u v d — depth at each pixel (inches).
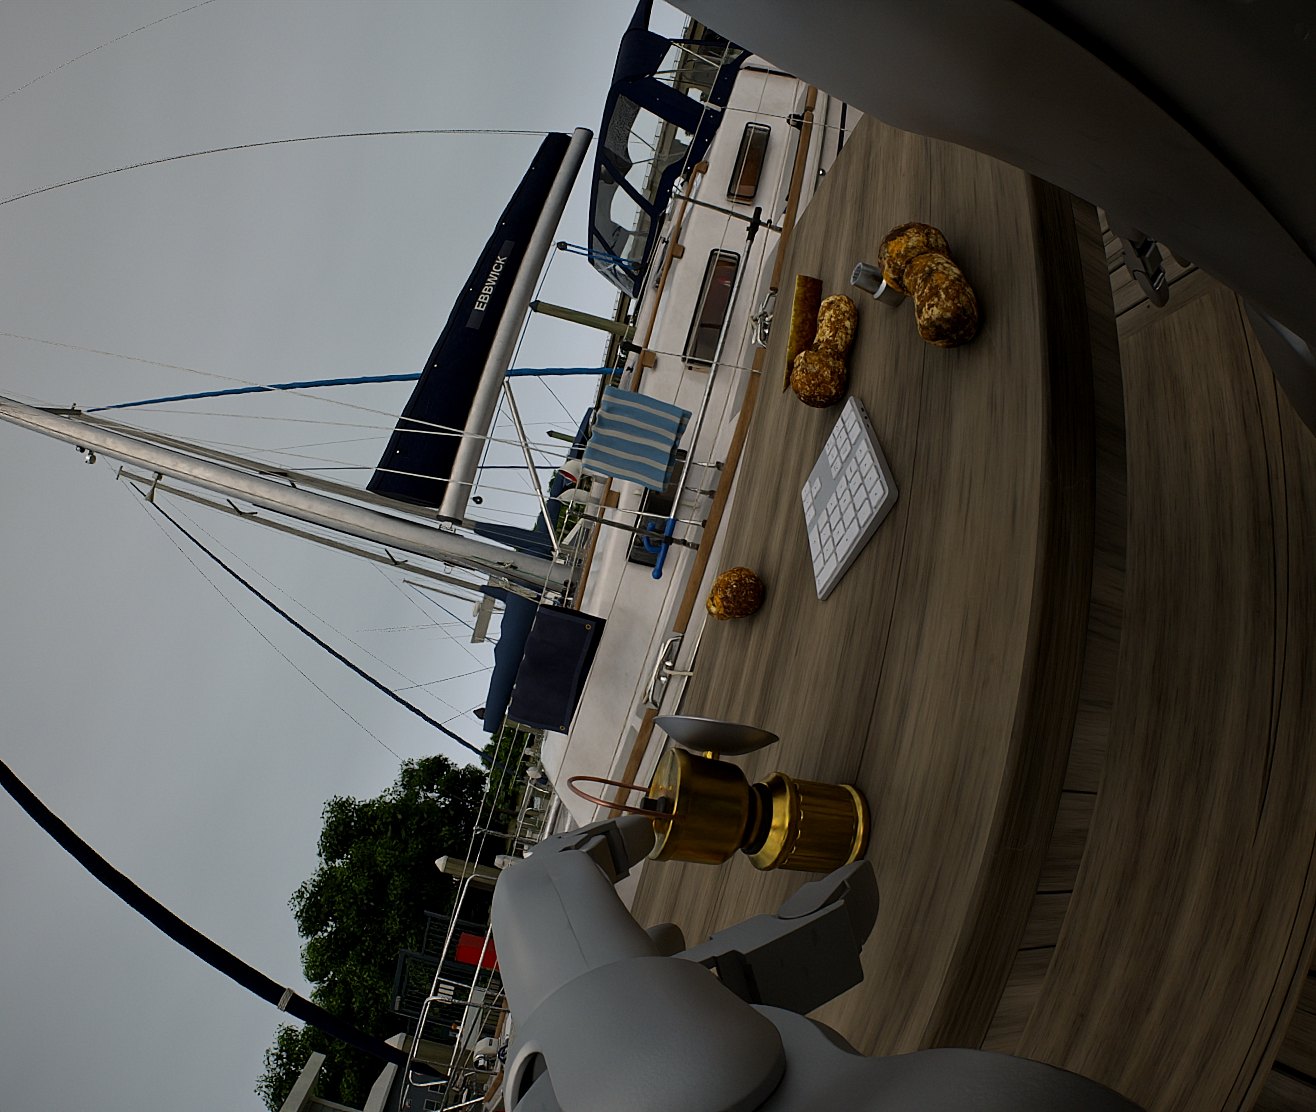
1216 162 2.38
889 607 14.01
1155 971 18.00
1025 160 3.88
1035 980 9.34
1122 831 23.93
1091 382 10.18
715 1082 2.27
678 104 138.35
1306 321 3.51
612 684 113.60
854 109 111.06
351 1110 195.87
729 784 11.57
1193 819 19.96
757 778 18.81
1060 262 10.72
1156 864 20.98
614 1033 2.86
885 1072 2.02
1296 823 14.50
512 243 173.43
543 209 179.90
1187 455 26.15
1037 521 9.45
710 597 24.59
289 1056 1382.83
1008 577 9.90
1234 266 3.51
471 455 161.50
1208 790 19.75
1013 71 2.52
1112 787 25.75
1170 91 2.23
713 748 12.27
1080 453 9.75
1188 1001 15.43
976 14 2.20
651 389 119.93
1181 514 26.00
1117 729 26.85
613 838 9.00
